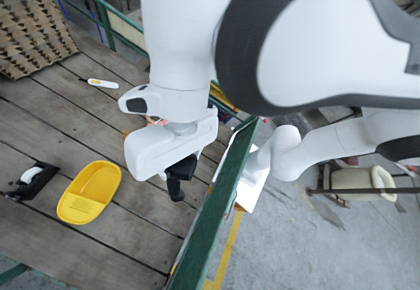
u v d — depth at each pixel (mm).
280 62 80
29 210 467
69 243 471
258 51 79
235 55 89
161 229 572
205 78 183
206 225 528
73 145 570
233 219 1282
